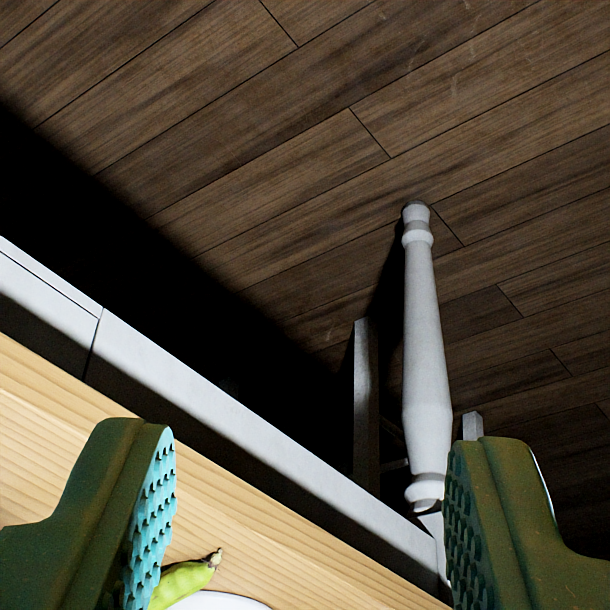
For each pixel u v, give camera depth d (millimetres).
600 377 1715
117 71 1175
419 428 1053
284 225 1408
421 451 1035
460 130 1221
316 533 660
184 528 598
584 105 1171
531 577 84
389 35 1101
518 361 1687
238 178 1327
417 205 1330
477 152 1252
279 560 637
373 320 1605
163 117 1237
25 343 544
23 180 1362
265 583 681
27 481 551
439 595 894
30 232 1464
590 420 1854
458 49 1111
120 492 97
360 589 684
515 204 1334
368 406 1465
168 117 1236
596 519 2268
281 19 1092
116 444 106
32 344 549
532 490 99
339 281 1519
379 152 1265
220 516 577
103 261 1516
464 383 1765
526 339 1625
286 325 1639
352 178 1311
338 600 704
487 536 91
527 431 1910
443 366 1124
